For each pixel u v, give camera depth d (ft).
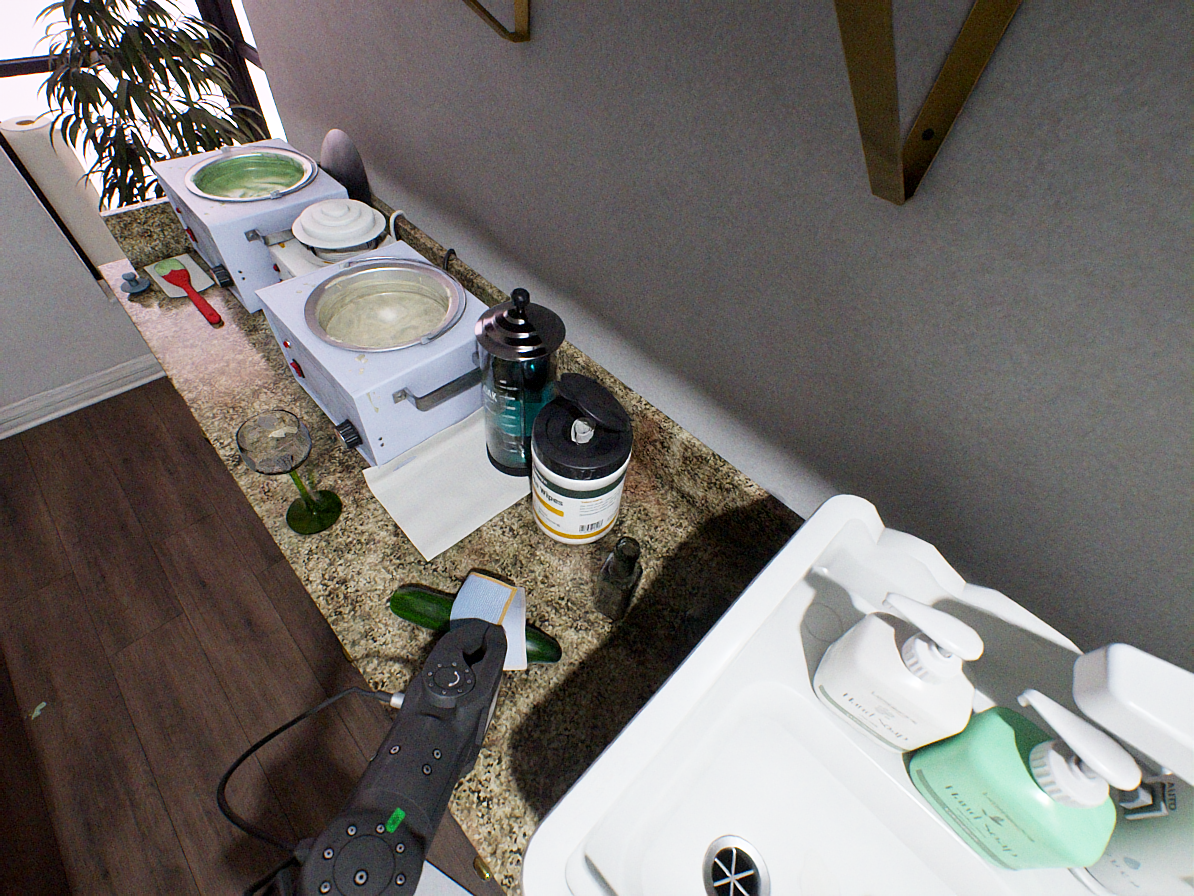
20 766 3.975
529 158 2.435
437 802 1.197
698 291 2.098
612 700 1.841
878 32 0.781
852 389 1.819
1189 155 1.039
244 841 3.800
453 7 2.312
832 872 1.257
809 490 2.188
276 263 2.815
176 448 5.947
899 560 1.490
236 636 4.700
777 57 1.483
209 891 3.615
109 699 4.305
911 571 1.472
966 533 1.774
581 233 2.428
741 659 1.454
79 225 5.337
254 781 4.032
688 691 1.275
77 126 4.519
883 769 1.310
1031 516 1.594
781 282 1.815
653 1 1.660
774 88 1.528
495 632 1.724
